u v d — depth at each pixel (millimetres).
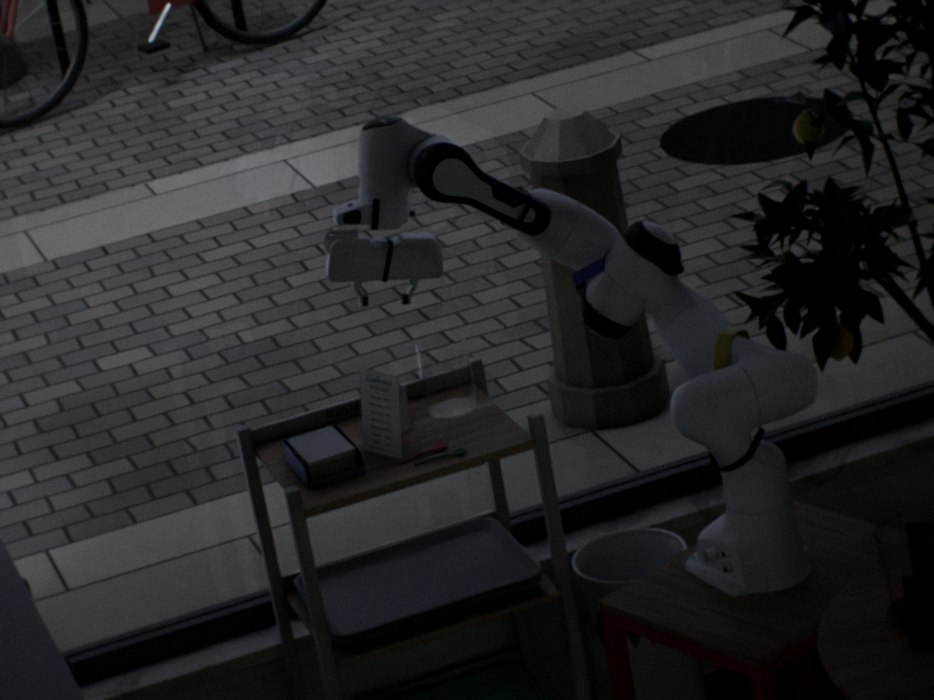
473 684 5301
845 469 5493
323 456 4819
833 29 4922
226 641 5231
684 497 5469
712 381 4589
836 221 5053
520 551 5060
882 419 5585
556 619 5402
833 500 5534
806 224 5073
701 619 4648
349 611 4987
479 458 4826
